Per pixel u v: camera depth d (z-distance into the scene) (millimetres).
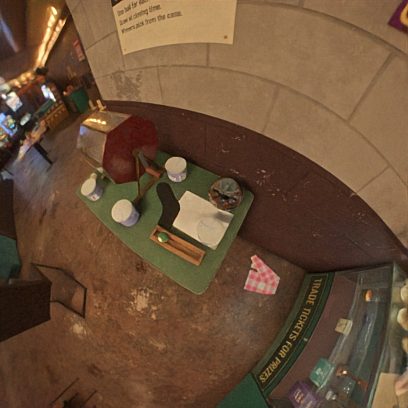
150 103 492
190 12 125
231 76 276
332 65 112
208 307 998
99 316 861
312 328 557
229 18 124
